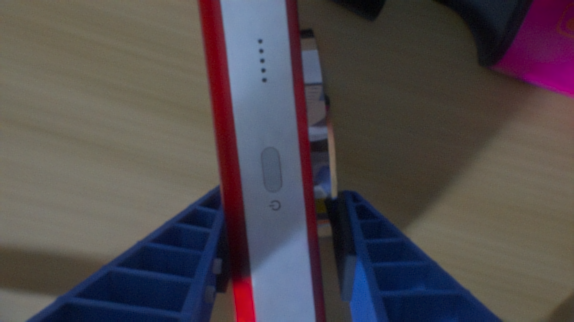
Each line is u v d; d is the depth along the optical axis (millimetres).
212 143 152
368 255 97
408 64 151
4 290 156
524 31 134
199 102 151
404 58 150
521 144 154
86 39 148
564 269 160
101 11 147
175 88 150
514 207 157
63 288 157
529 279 160
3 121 150
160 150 152
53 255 155
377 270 93
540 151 155
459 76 151
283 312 100
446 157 154
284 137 96
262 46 94
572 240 159
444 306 87
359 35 149
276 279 99
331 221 112
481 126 153
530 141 154
